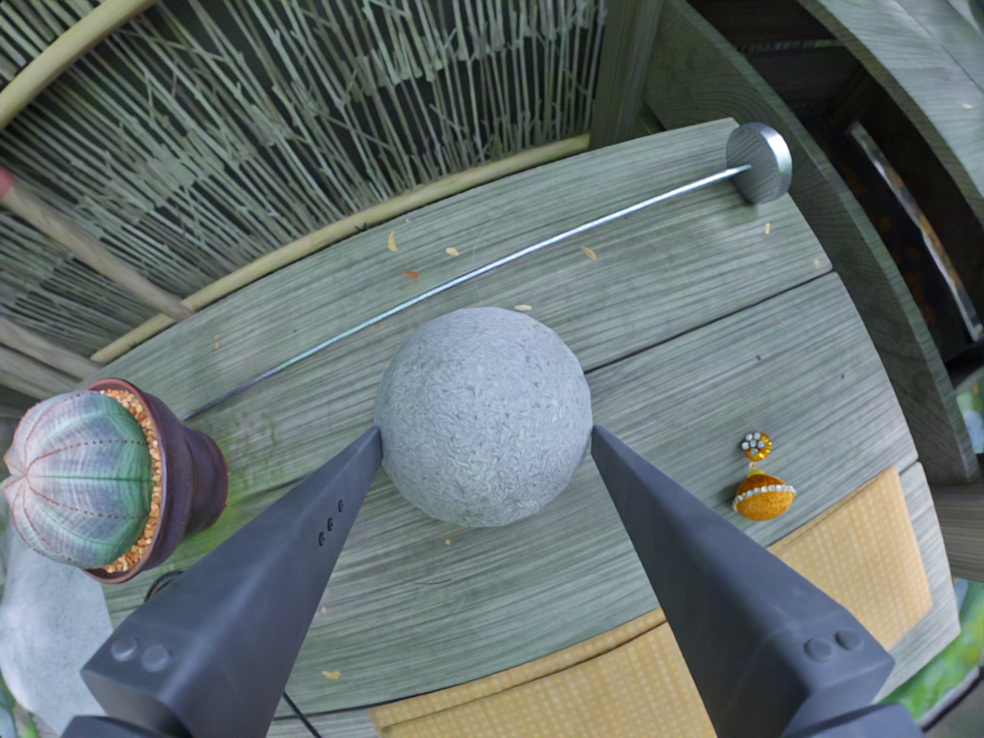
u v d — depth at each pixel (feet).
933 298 1.953
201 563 0.212
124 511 0.460
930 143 0.574
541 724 0.601
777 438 0.692
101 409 0.483
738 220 0.798
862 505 0.633
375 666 0.654
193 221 1.951
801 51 1.731
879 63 0.595
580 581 0.668
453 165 2.423
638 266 0.790
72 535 0.401
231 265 2.433
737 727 0.166
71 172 1.292
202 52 1.180
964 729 1.739
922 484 0.634
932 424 0.769
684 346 0.746
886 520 0.622
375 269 0.831
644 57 1.345
